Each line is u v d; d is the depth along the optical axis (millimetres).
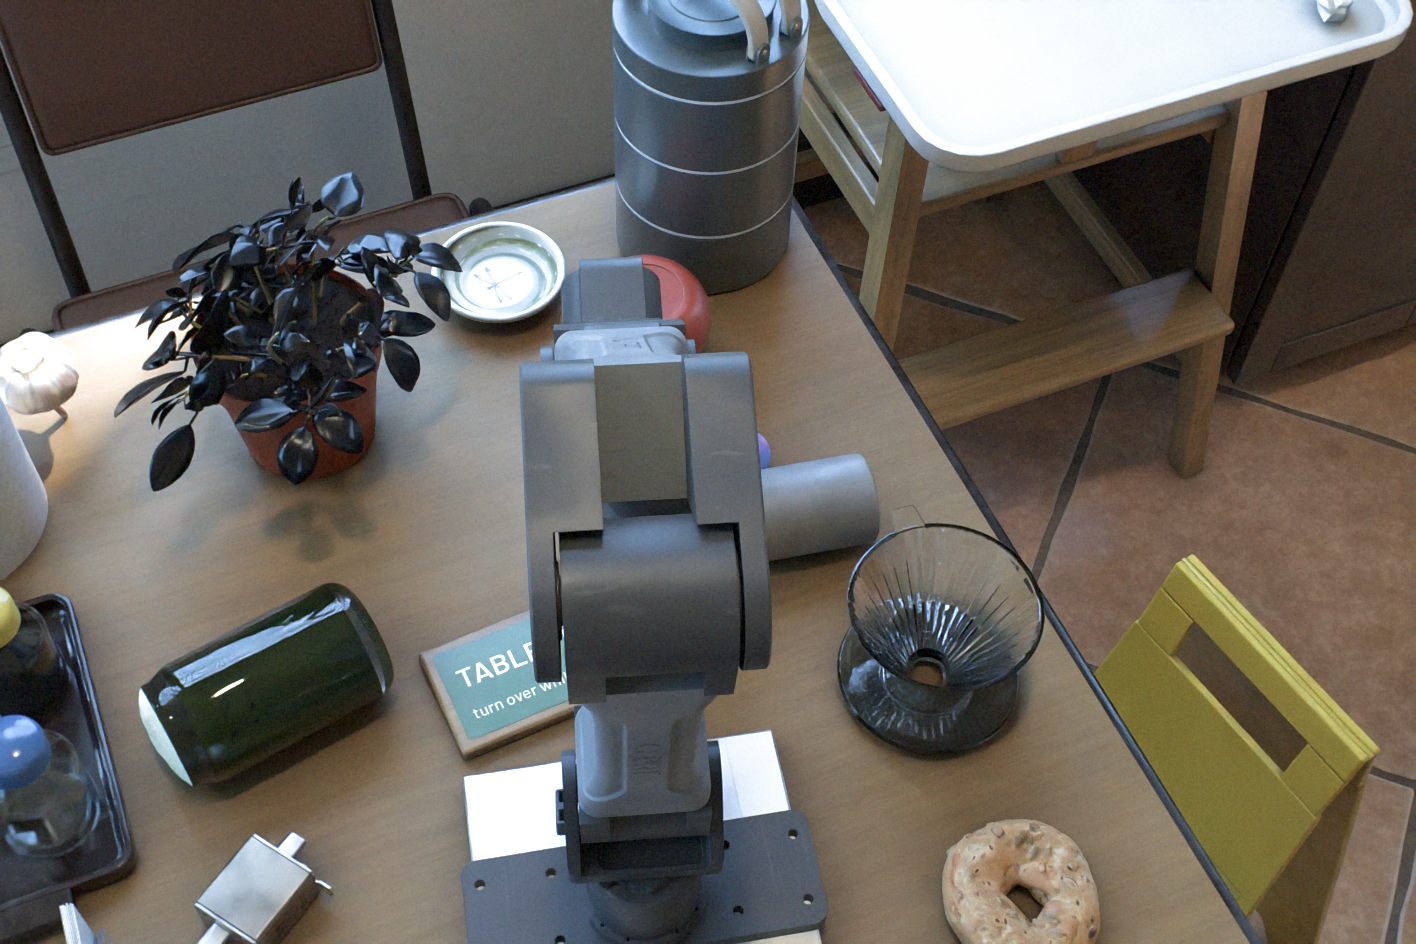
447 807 1053
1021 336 1813
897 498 1197
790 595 1149
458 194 2101
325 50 1586
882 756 1082
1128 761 1085
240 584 1141
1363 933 1775
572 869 923
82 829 1032
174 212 1946
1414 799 1867
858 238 2321
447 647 1105
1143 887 1037
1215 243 1819
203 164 1911
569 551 664
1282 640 1976
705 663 674
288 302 1029
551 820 1032
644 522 679
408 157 1689
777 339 1277
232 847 1034
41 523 1156
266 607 1131
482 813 1033
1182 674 1361
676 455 715
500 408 1232
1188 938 1019
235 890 987
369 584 1144
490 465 1203
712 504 670
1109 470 2108
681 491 717
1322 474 2115
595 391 681
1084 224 2108
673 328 876
